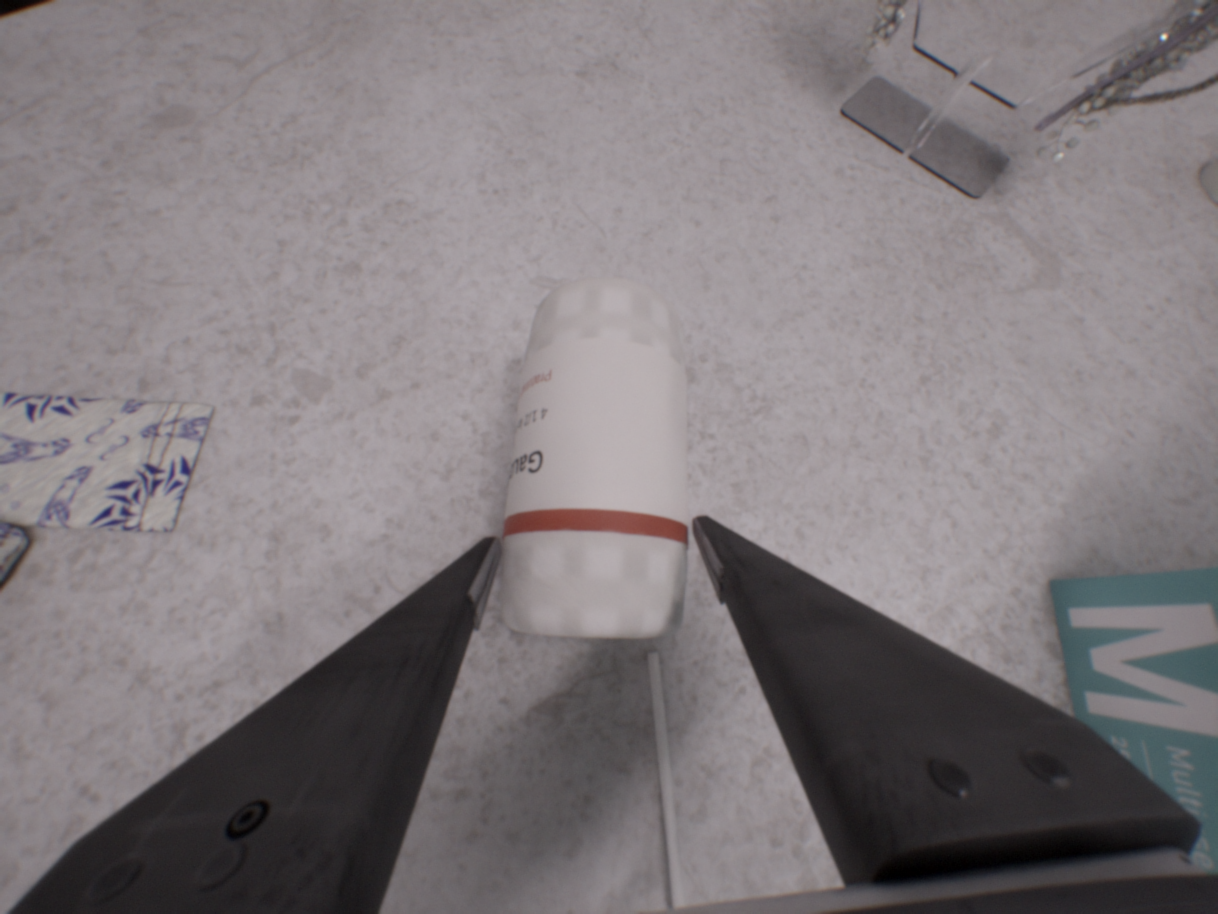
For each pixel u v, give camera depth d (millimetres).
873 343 225
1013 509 203
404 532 174
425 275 212
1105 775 55
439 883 141
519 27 276
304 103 239
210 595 160
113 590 158
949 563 192
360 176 227
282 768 64
